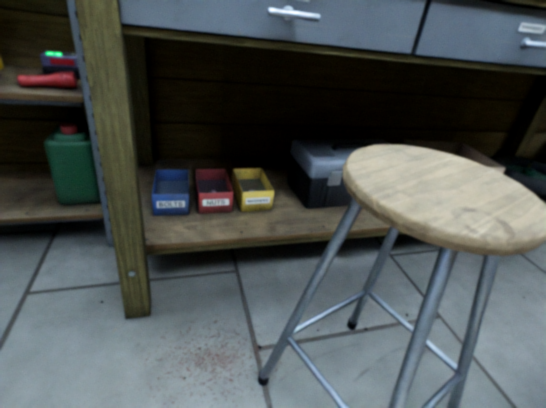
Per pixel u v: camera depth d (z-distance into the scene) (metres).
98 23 0.575
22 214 1.045
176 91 1.274
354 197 0.478
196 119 1.349
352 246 1.343
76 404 0.735
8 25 1.047
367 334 0.984
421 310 0.473
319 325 0.991
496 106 1.740
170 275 1.089
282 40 0.712
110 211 0.754
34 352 0.822
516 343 1.026
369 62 1.429
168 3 0.596
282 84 1.374
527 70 0.901
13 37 1.064
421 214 0.420
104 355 0.834
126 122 0.668
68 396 0.747
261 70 1.322
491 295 1.195
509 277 1.296
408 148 0.627
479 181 0.533
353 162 0.536
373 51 0.757
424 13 0.744
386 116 1.588
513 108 1.779
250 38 0.673
